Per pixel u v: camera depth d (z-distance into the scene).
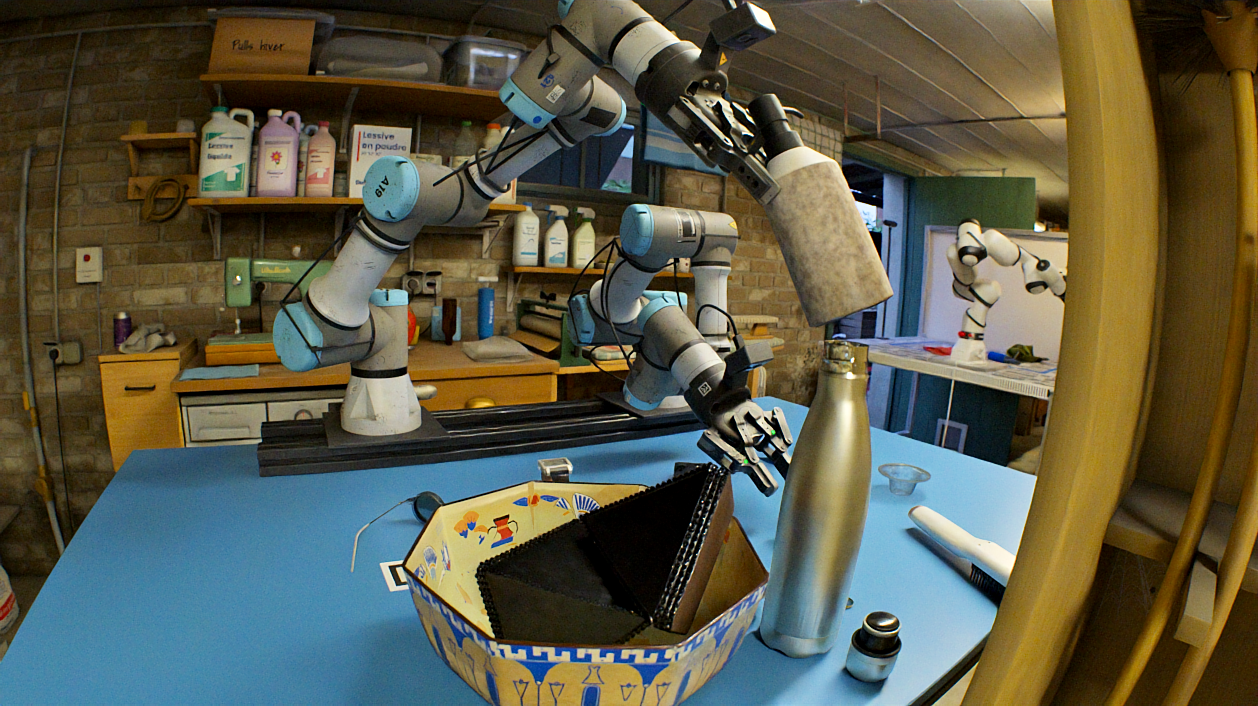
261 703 0.307
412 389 0.857
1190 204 0.369
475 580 0.434
